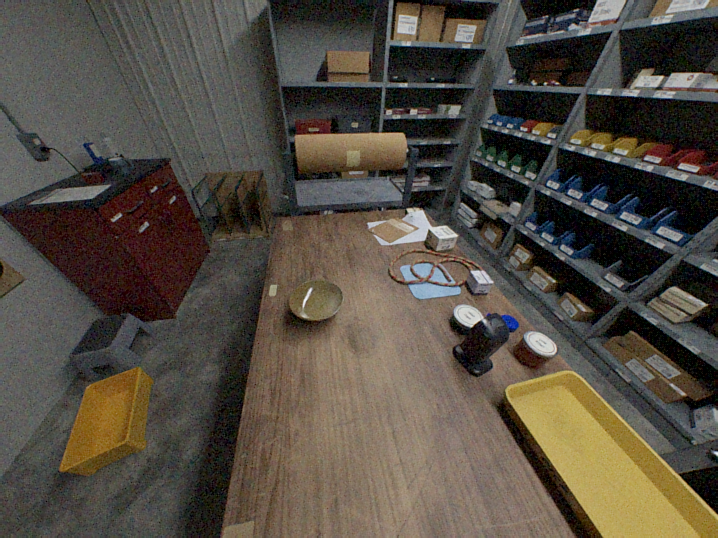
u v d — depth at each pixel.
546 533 0.353
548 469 0.402
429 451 0.433
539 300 1.830
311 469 0.411
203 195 2.781
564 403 0.496
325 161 1.026
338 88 2.304
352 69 1.931
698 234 1.016
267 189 2.821
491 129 2.125
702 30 1.140
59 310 1.358
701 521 0.346
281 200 2.968
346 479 0.401
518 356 0.573
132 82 2.057
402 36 1.859
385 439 0.447
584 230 1.667
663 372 1.211
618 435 0.439
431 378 0.540
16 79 1.248
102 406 1.259
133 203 1.430
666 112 1.346
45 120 1.377
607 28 1.249
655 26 1.102
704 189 1.240
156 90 2.119
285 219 1.147
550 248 1.694
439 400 0.503
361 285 0.784
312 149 0.993
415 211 1.169
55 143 1.422
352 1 1.798
